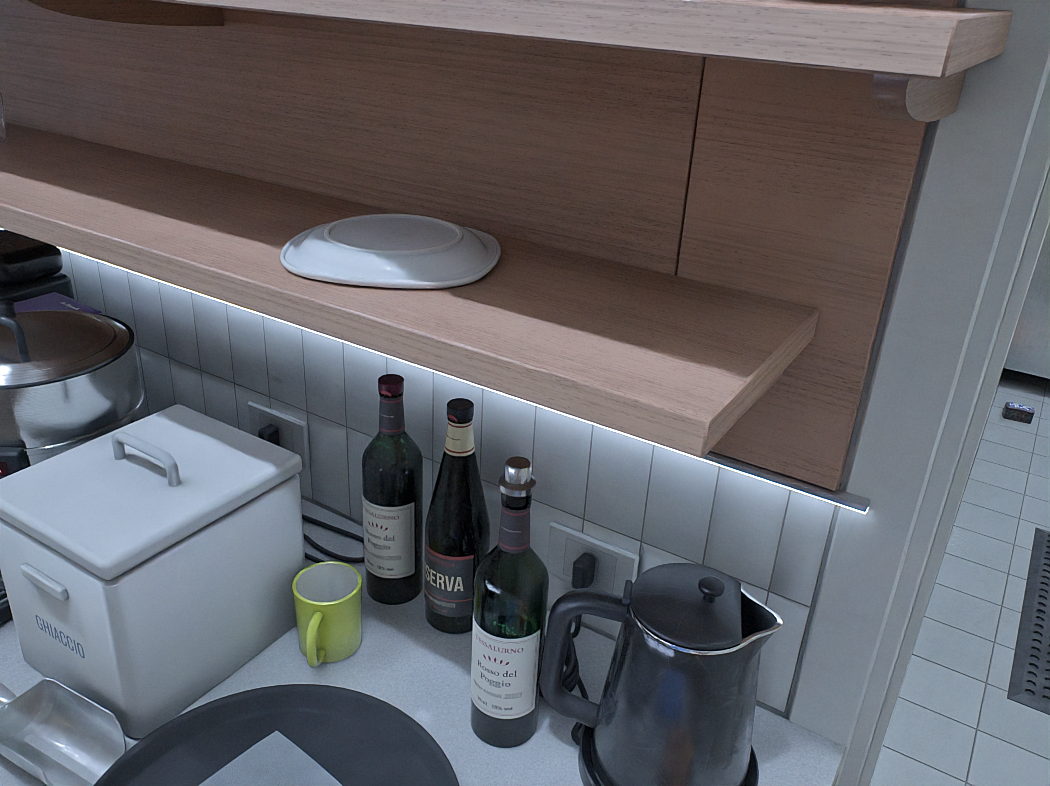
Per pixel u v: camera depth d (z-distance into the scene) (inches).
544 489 40.99
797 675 37.44
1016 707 92.78
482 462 42.78
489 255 33.35
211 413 53.47
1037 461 142.03
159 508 34.33
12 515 33.82
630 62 31.22
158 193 40.12
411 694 38.19
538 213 35.47
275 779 33.25
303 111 40.39
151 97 45.75
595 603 32.10
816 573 35.01
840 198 28.97
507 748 35.82
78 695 34.94
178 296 51.14
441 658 40.25
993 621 105.29
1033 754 87.16
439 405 42.78
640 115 31.70
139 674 33.93
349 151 39.73
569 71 32.59
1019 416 154.42
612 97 32.04
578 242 34.93
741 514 35.69
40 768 31.75
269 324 47.58
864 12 17.31
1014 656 99.78
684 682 30.07
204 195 40.22
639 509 38.57
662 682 30.39
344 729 36.07
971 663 98.51
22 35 49.87
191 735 35.29
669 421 23.02
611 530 39.99
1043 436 150.22
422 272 30.48
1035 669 97.57
